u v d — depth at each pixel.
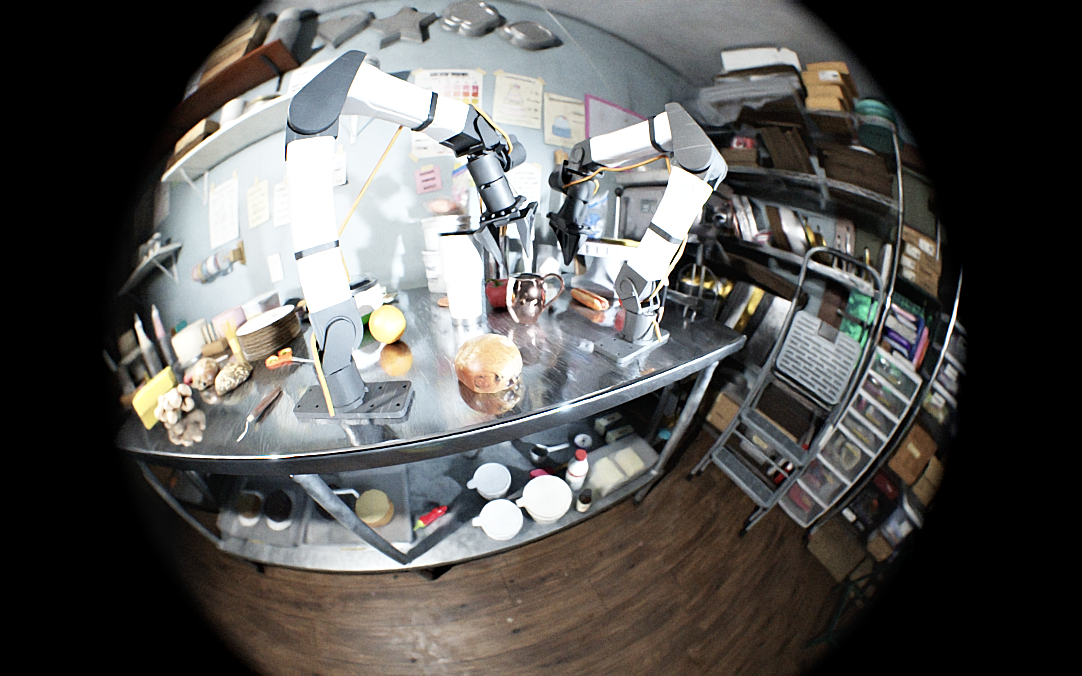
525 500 0.656
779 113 0.370
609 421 1.019
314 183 0.153
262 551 0.283
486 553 0.570
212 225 0.336
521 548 0.798
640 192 0.908
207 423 0.154
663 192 0.796
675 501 0.939
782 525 0.595
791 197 0.730
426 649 0.340
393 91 0.163
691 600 0.473
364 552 0.479
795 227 0.564
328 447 0.212
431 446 0.255
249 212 0.444
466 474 0.836
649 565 0.674
